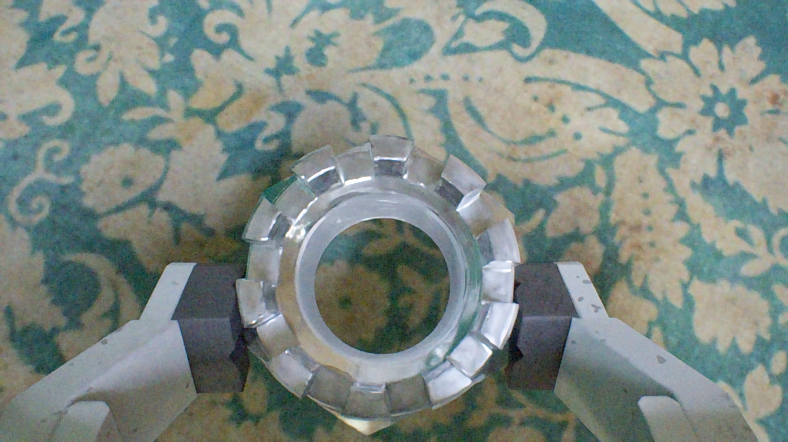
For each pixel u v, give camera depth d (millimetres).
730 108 196
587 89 194
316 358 93
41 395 74
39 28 186
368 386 90
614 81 195
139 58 186
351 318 172
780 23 205
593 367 90
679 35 201
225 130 182
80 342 166
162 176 178
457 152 186
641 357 83
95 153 178
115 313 168
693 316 179
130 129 181
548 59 195
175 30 189
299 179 97
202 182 178
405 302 174
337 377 93
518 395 170
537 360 97
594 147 189
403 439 165
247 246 175
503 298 96
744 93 197
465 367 93
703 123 194
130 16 189
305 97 187
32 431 70
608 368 87
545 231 182
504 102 191
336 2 195
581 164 188
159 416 91
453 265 109
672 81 196
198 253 173
